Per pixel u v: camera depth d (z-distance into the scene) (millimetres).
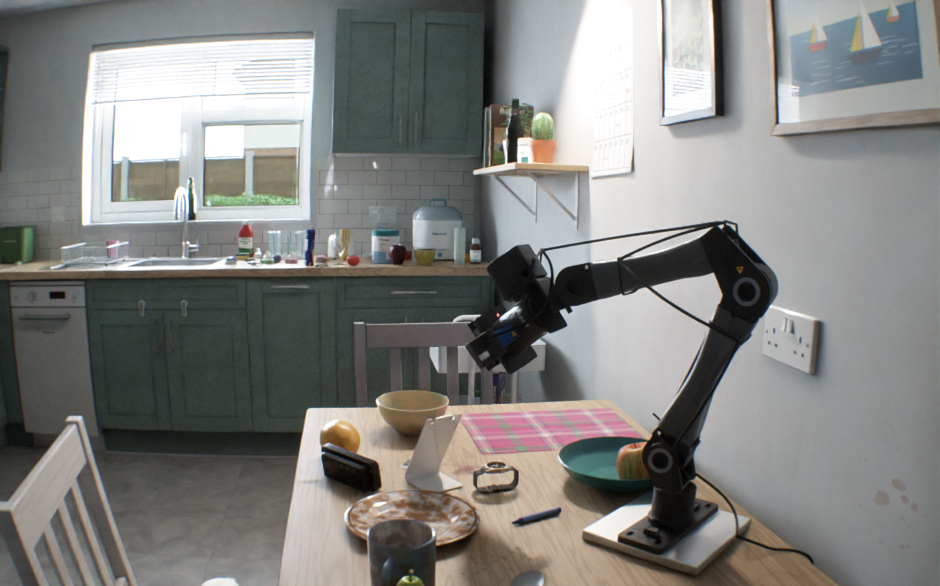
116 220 3547
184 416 3036
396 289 3142
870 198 841
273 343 3076
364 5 3493
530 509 1086
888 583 756
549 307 1052
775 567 857
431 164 3670
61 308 2857
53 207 3310
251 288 3018
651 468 952
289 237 3591
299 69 3534
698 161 1354
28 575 685
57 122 3263
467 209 3736
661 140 1525
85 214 3407
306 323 3091
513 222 3005
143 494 2638
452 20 3267
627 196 1739
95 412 2953
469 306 3203
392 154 3384
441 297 3182
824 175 945
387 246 3207
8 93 3170
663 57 1451
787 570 844
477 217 3759
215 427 3069
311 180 3578
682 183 1431
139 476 2818
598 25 1893
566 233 2258
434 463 1212
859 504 845
